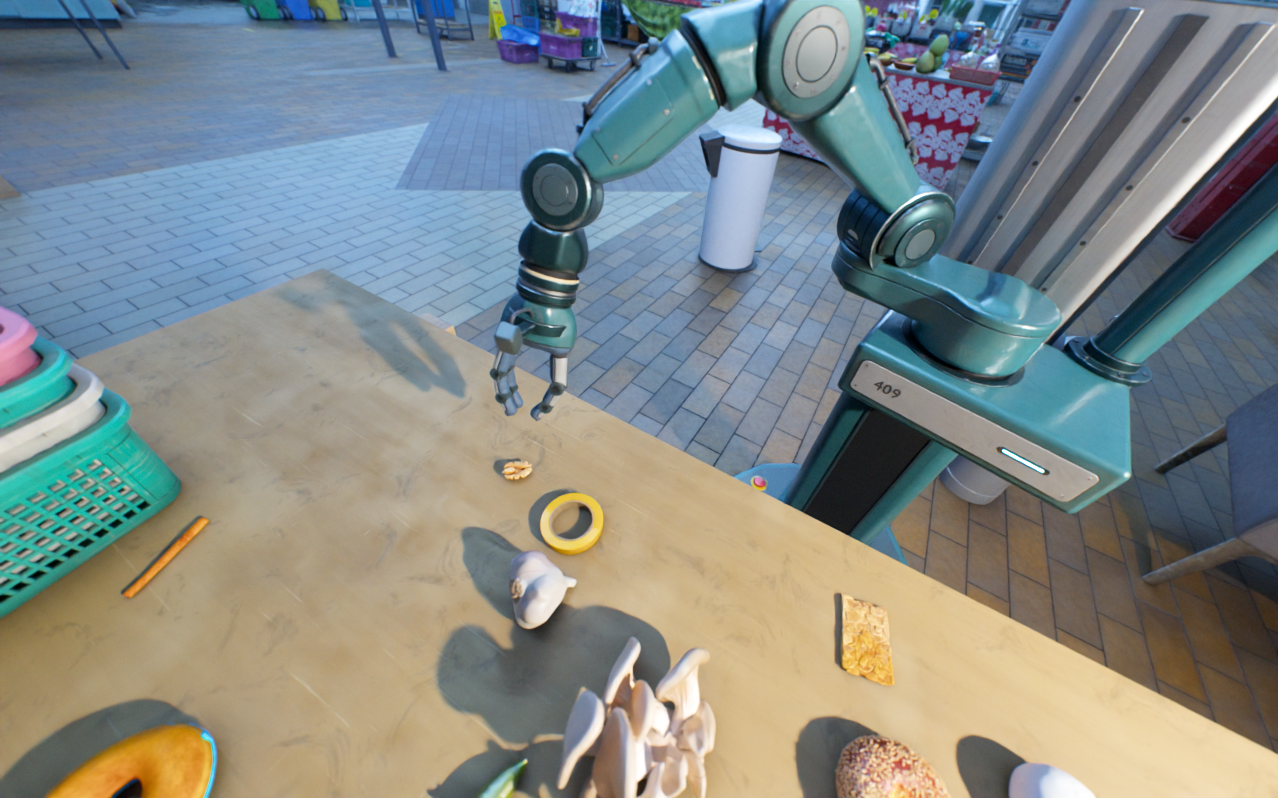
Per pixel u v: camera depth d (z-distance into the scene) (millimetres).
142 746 295
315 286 751
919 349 494
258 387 575
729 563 466
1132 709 404
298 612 391
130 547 416
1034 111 447
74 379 365
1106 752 377
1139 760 376
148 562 408
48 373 332
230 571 410
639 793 328
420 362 641
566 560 450
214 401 551
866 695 390
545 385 633
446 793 317
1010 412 433
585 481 522
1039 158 460
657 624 415
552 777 329
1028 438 427
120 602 382
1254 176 3398
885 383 499
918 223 434
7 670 341
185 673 351
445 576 426
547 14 7049
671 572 453
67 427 355
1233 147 383
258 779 312
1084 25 398
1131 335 474
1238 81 361
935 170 3882
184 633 371
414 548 443
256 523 445
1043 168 465
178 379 571
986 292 451
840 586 460
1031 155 466
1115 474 394
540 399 612
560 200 350
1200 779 370
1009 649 432
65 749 313
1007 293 441
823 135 364
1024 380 475
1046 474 432
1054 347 533
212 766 306
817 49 309
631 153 339
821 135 364
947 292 448
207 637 370
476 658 379
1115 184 436
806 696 385
